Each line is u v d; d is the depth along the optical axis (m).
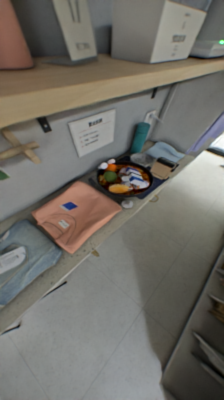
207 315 0.878
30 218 0.482
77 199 0.517
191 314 0.946
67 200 0.504
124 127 0.561
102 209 0.470
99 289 1.014
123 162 0.620
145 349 0.835
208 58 0.332
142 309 0.955
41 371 0.763
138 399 0.721
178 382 0.704
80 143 0.441
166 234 1.317
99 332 0.872
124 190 0.465
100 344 0.839
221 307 0.865
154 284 1.052
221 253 1.144
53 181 0.504
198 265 1.155
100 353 0.816
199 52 0.302
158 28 0.188
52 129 0.337
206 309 0.897
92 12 0.225
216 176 1.900
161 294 1.014
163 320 0.924
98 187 0.592
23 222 0.443
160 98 0.585
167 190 1.684
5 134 0.194
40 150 0.360
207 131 0.707
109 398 0.718
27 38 0.197
